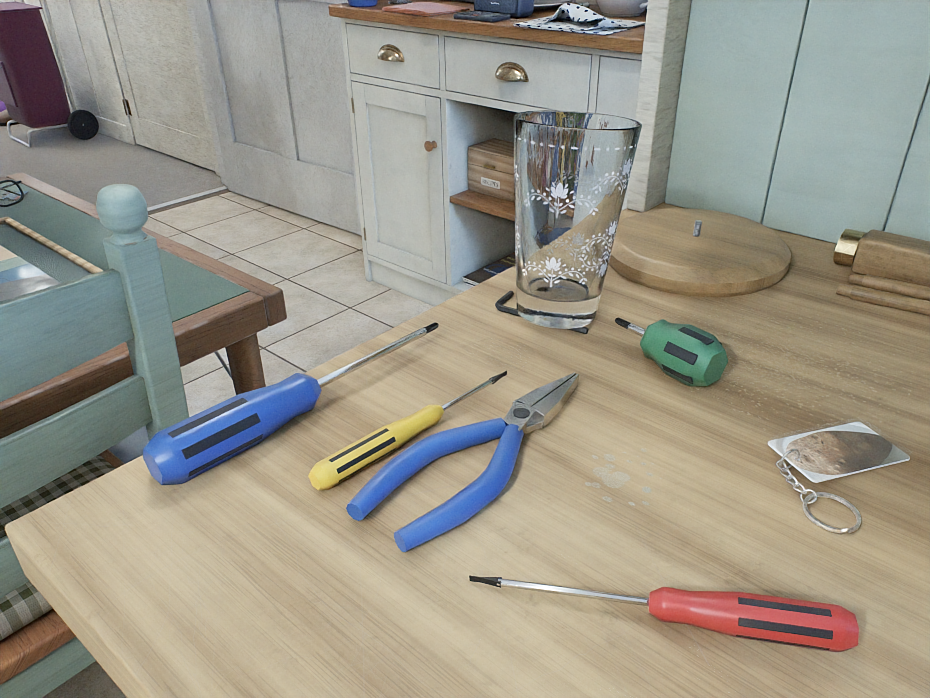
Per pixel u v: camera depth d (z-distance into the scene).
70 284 0.652
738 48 0.621
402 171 2.247
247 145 3.165
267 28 2.767
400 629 0.303
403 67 2.065
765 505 0.363
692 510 0.360
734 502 0.364
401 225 2.349
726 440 0.406
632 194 0.700
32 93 3.899
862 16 0.556
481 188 2.158
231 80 3.057
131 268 0.680
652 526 0.351
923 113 0.554
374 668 0.288
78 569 0.334
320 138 2.850
